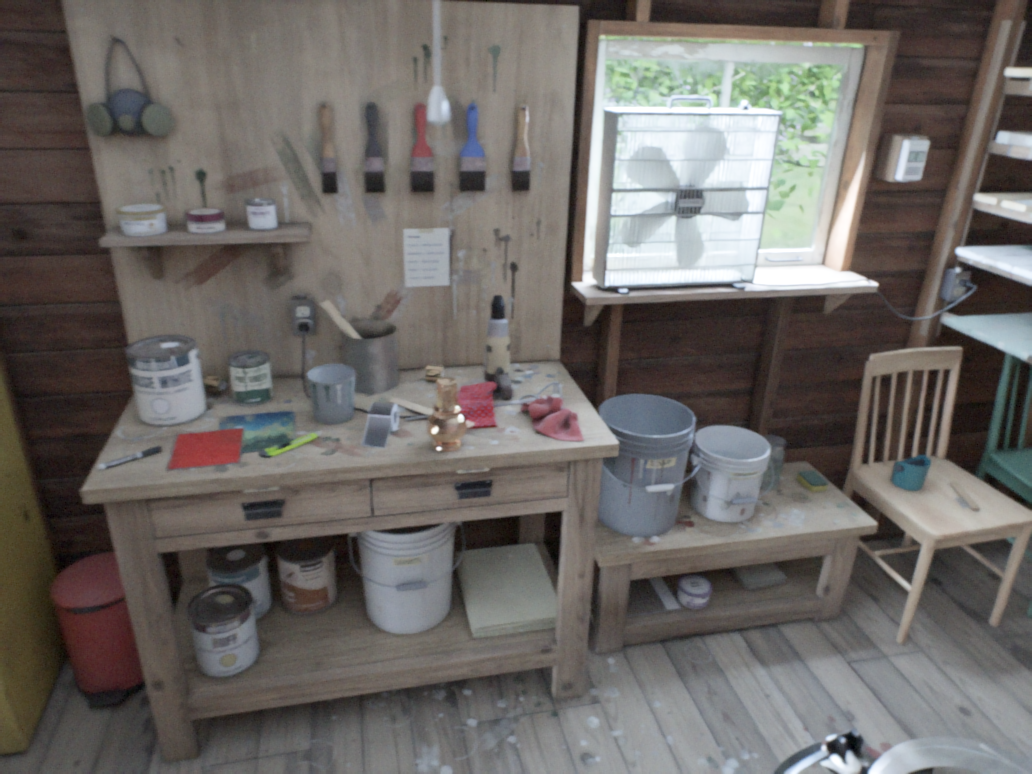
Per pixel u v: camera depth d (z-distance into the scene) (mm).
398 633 2241
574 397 2180
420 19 1945
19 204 2014
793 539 2426
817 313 2701
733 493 2414
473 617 2251
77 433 2293
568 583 2126
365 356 2119
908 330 2820
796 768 1871
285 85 1939
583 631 2214
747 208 2298
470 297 2283
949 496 2584
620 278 2317
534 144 2138
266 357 2086
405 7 1926
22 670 2089
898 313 2505
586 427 2009
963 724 2268
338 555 2678
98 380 2243
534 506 1992
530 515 2625
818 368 2800
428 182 2090
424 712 2257
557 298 2346
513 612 2270
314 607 2308
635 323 2557
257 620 2280
